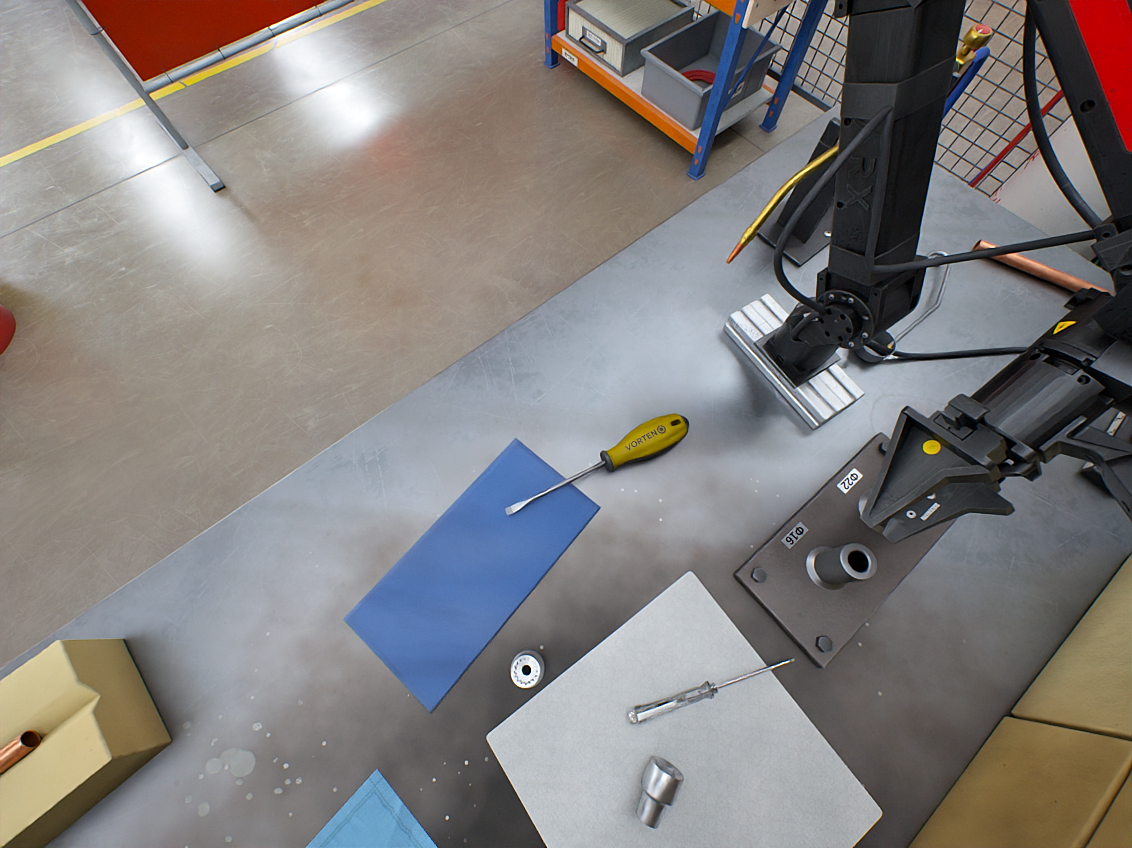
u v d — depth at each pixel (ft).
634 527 1.668
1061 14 0.784
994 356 1.930
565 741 1.419
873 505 1.129
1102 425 1.813
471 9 7.346
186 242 5.566
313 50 6.960
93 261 5.461
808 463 1.757
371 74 6.746
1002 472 1.065
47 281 5.352
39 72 6.778
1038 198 3.305
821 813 1.353
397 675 1.484
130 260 5.465
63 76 6.743
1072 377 0.985
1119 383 0.953
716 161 6.063
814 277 2.086
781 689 1.472
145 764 1.403
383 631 1.533
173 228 5.650
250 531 1.665
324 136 6.256
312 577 1.605
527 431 1.808
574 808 1.358
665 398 1.861
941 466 1.052
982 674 1.489
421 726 1.439
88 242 5.570
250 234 5.611
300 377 4.875
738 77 5.488
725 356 1.933
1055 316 2.004
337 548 1.642
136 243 5.562
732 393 1.868
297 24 5.894
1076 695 1.328
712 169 6.008
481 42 7.026
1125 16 0.734
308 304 5.224
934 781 1.383
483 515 1.677
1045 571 1.608
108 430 4.653
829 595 1.543
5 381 4.864
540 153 6.125
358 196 5.842
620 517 1.681
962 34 7.076
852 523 1.632
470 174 5.983
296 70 6.784
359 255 5.487
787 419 1.825
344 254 5.493
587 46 6.076
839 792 1.371
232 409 4.737
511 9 7.344
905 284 1.388
